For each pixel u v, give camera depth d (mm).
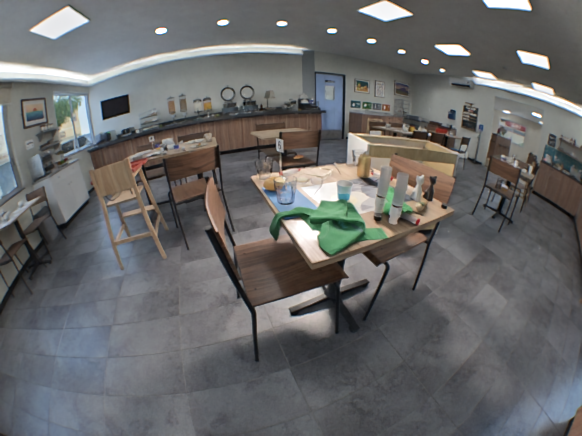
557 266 1009
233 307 1233
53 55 1016
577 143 1338
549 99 1764
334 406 694
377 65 5407
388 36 2861
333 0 1780
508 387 450
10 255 791
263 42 3812
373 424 582
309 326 1110
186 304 1231
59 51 1044
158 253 1685
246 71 4411
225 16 2176
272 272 899
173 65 3670
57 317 879
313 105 5183
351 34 3118
